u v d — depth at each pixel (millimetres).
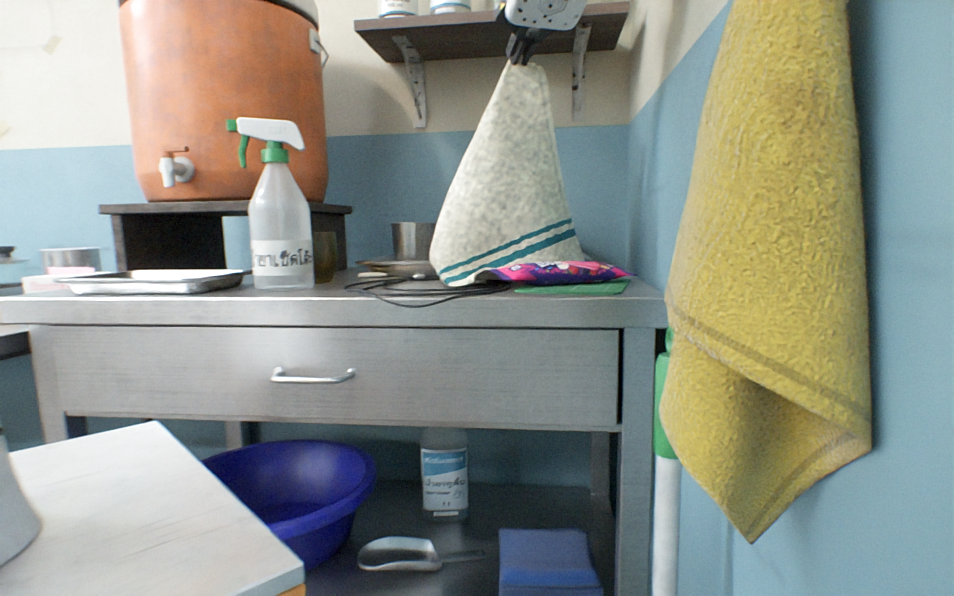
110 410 770
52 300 737
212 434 1331
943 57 227
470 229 789
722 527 512
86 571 353
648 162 886
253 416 763
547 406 688
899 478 255
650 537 868
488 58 1116
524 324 660
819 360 258
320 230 1020
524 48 772
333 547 955
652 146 852
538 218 810
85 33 1216
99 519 417
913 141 245
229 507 431
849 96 263
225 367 737
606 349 668
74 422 816
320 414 730
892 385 260
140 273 880
